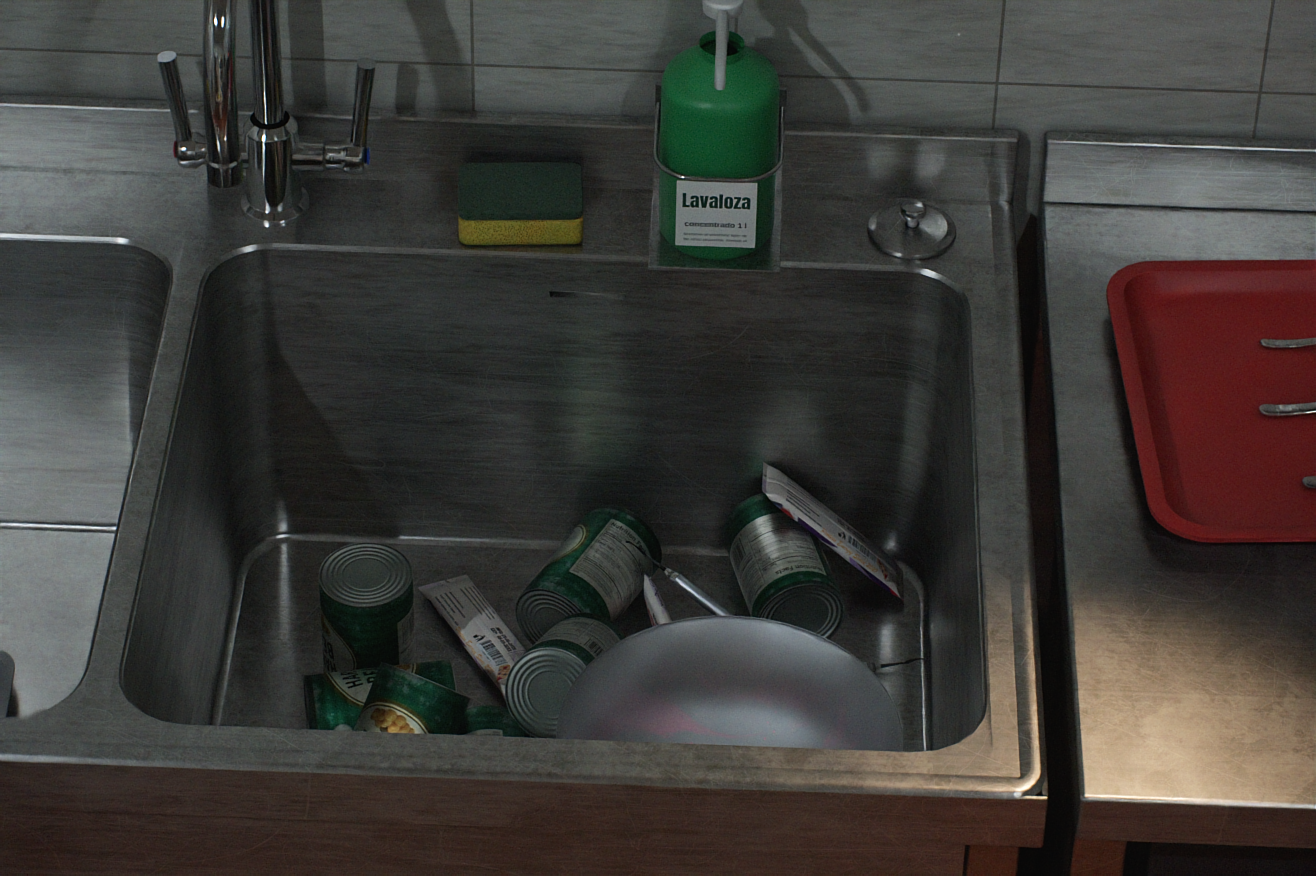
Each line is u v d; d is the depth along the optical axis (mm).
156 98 2906
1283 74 2854
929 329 2881
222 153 2585
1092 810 2438
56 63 2888
